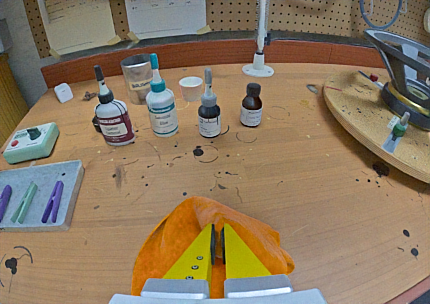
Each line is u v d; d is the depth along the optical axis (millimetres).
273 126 410
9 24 446
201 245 123
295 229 257
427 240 219
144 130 407
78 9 470
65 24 488
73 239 244
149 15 526
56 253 227
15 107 534
